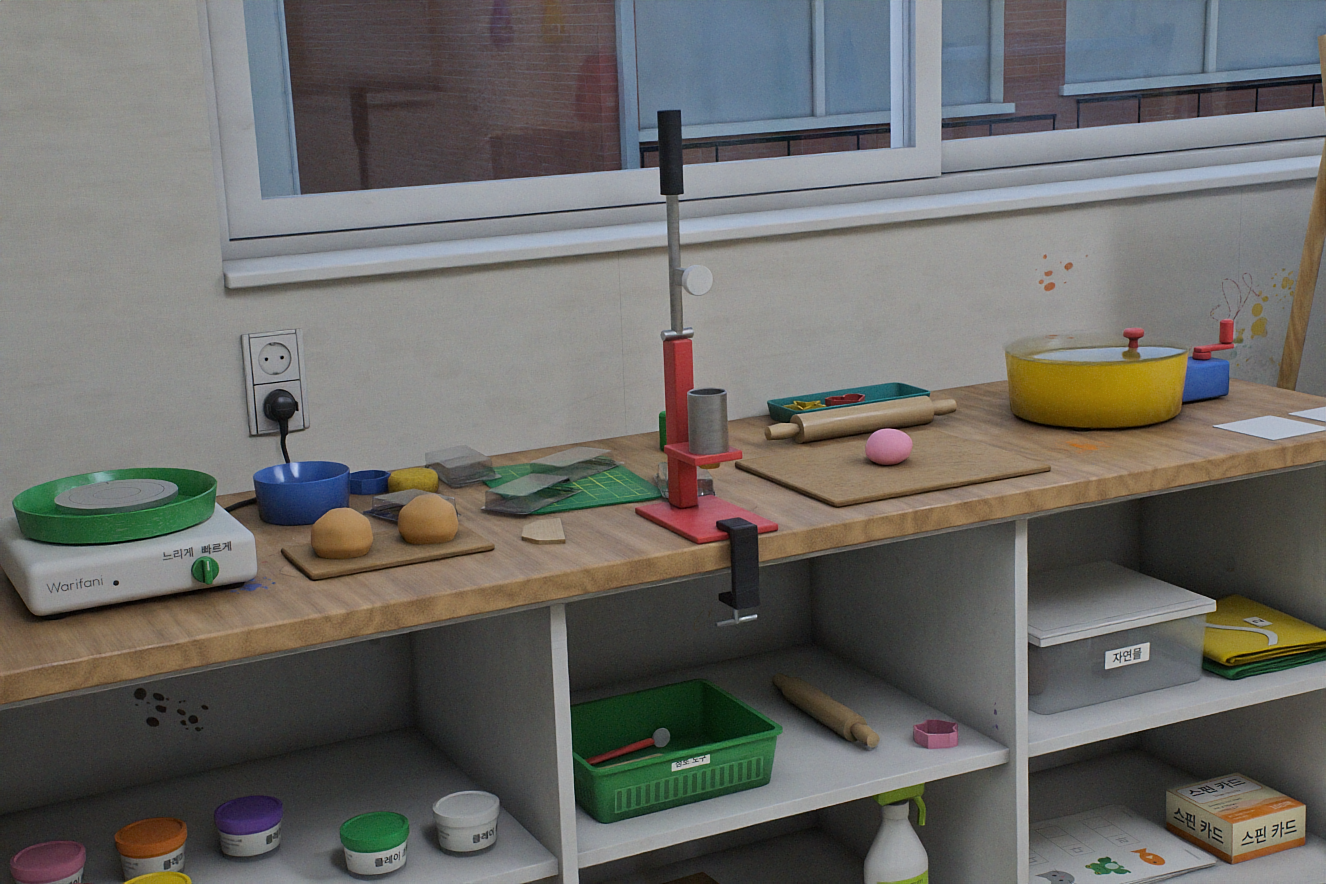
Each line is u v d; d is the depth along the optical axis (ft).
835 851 8.977
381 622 6.199
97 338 7.383
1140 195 9.425
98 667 5.818
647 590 8.600
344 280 7.771
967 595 7.821
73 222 7.268
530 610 6.787
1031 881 8.563
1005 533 7.526
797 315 8.757
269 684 7.883
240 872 6.886
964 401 8.866
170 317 7.490
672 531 6.872
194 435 7.616
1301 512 8.805
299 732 7.980
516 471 7.821
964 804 8.057
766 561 6.973
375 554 6.647
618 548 6.692
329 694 8.008
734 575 6.728
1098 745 9.962
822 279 8.781
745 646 8.889
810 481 7.407
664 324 8.459
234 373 7.641
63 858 6.705
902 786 7.504
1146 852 8.815
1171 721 8.069
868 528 6.987
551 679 6.691
